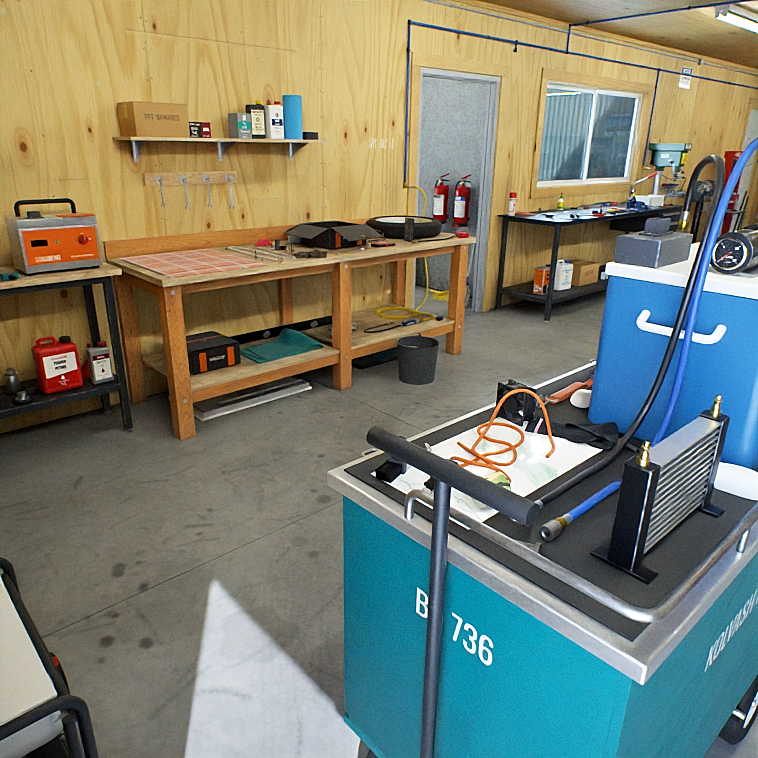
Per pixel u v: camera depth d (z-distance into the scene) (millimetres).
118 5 3188
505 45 5202
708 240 1048
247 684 1843
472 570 916
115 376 3423
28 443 3296
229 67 3669
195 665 1908
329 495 2840
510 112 5482
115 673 1876
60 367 3146
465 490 827
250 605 2158
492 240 5787
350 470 1151
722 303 1098
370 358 4669
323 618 2103
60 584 2250
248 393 3822
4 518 2639
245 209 3999
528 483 1113
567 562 903
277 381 4152
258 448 3270
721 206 1036
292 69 3947
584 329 5475
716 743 1676
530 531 975
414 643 1108
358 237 3801
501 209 5779
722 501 1064
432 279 6899
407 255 4176
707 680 1107
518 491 1087
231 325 4169
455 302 4615
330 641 2006
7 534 2532
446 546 912
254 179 3983
